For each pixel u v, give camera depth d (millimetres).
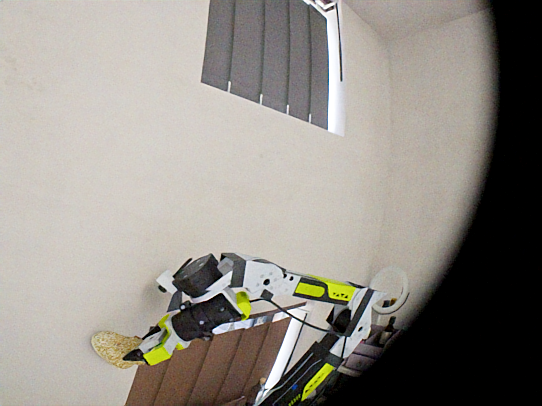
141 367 575
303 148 796
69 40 608
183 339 405
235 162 698
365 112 973
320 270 764
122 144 609
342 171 861
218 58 803
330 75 1014
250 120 735
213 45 802
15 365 443
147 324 553
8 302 474
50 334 484
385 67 1118
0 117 538
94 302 528
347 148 889
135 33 662
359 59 1013
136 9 674
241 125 722
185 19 716
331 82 1003
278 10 934
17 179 528
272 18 910
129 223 584
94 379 486
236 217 675
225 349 662
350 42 1003
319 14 1032
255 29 878
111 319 531
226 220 664
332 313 415
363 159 926
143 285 569
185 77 687
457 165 707
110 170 591
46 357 468
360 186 899
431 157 833
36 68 576
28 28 584
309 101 926
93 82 610
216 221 654
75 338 498
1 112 540
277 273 400
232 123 713
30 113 558
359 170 907
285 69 901
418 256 728
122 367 426
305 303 767
